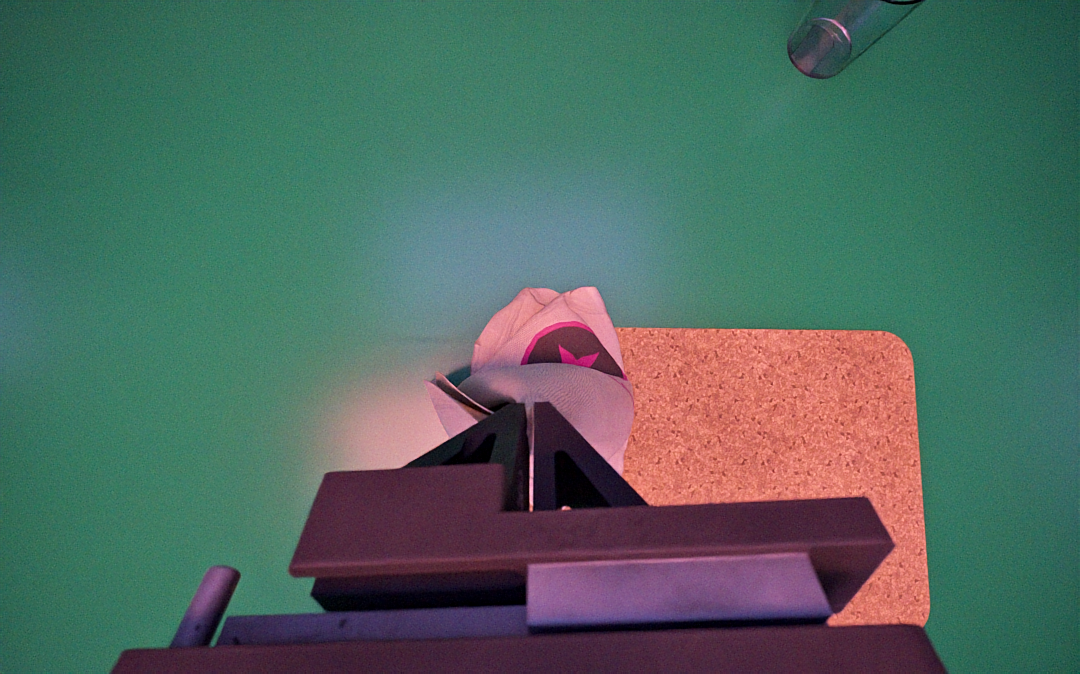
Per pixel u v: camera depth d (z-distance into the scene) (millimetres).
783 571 67
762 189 438
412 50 447
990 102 450
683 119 444
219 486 404
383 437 410
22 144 432
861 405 416
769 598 65
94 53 442
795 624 65
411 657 61
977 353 425
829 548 68
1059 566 407
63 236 424
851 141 444
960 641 400
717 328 424
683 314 425
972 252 435
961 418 419
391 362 417
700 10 455
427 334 420
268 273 423
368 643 62
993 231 437
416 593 77
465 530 73
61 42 443
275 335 418
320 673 60
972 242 436
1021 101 450
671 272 429
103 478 404
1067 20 460
